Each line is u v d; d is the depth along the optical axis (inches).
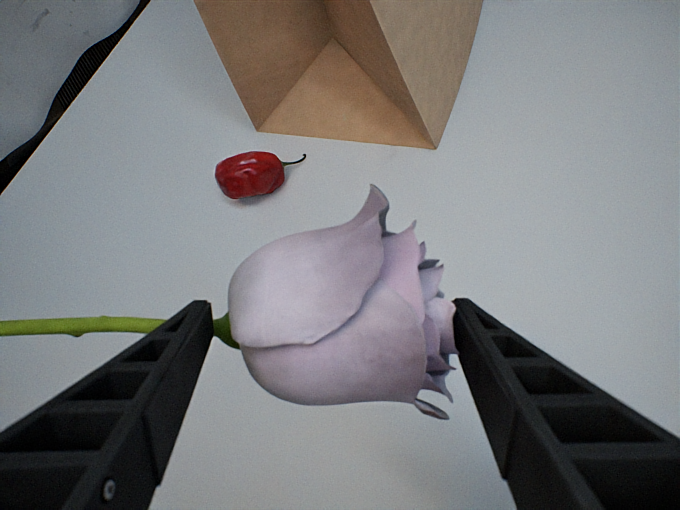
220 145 18.72
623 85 15.32
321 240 5.03
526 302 14.23
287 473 14.60
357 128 16.87
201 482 15.20
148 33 21.45
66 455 3.22
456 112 16.54
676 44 15.26
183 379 4.56
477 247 15.05
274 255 5.07
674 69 15.05
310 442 14.68
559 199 14.83
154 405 3.82
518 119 15.90
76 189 19.96
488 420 4.35
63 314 18.36
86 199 19.68
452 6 14.11
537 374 4.32
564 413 3.78
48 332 6.17
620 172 14.59
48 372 17.80
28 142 36.60
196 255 17.60
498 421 4.09
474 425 13.66
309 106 17.01
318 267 4.78
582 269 14.09
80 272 18.71
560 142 15.32
